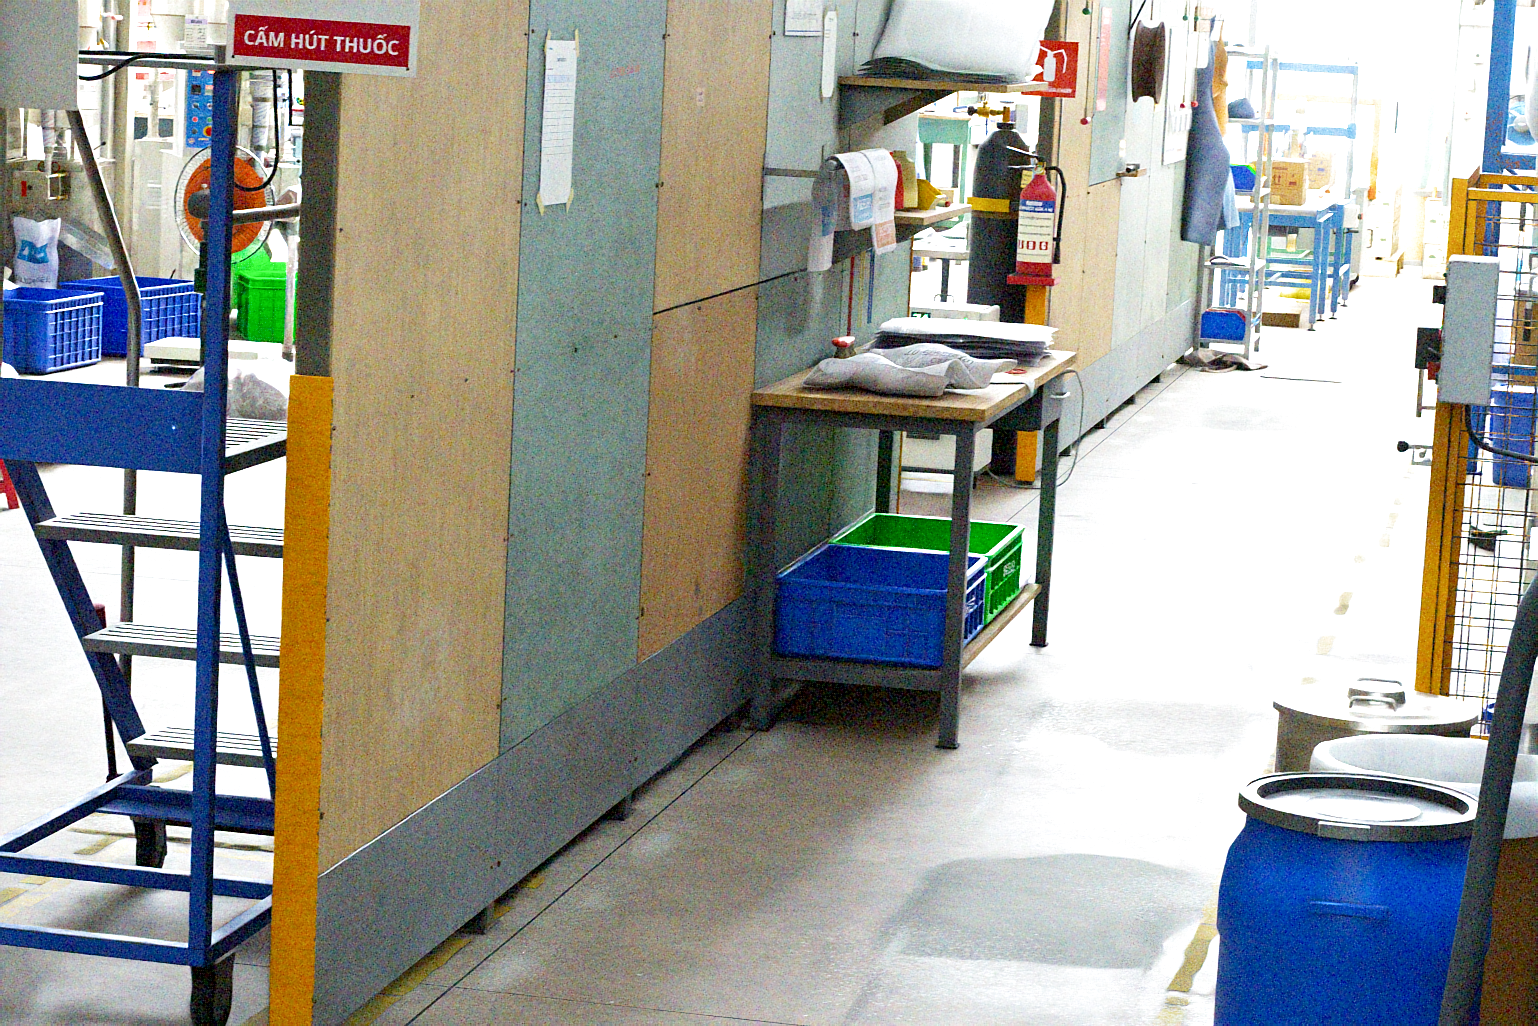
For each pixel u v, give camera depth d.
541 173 6.637
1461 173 7.002
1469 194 6.800
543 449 6.806
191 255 17.381
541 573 6.861
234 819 6.857
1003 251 13.554
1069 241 13.855
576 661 7.165
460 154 6.149
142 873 6.332
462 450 6.297
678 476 7.887
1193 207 17.842
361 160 5.646
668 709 7.967
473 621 6.445
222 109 5.653
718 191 8.046
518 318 6.573
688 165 7.752
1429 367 6.772
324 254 5.563
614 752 7.523
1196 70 17.401
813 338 9.207
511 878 6.822
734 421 8.387
